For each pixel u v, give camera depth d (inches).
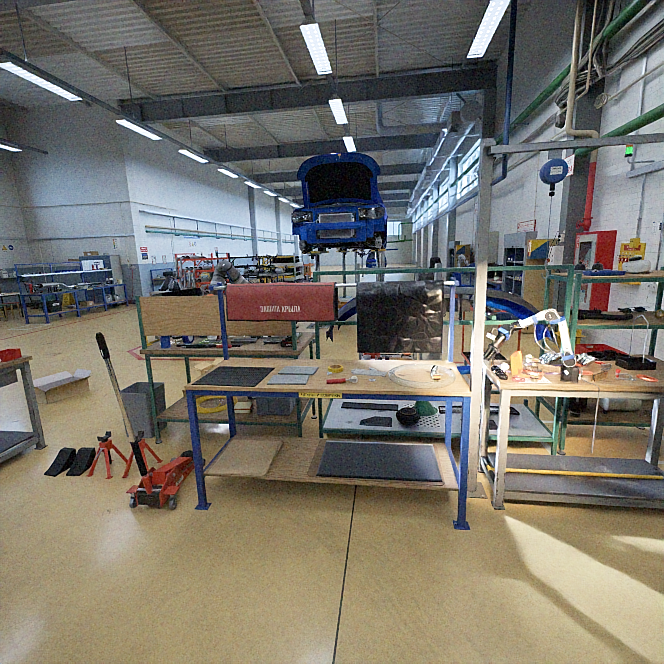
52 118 512.05
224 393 91.49
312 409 149.63
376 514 94.44
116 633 66.89
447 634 64.67
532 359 99.67
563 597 70.74
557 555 80.27
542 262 269.24
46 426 151.59
